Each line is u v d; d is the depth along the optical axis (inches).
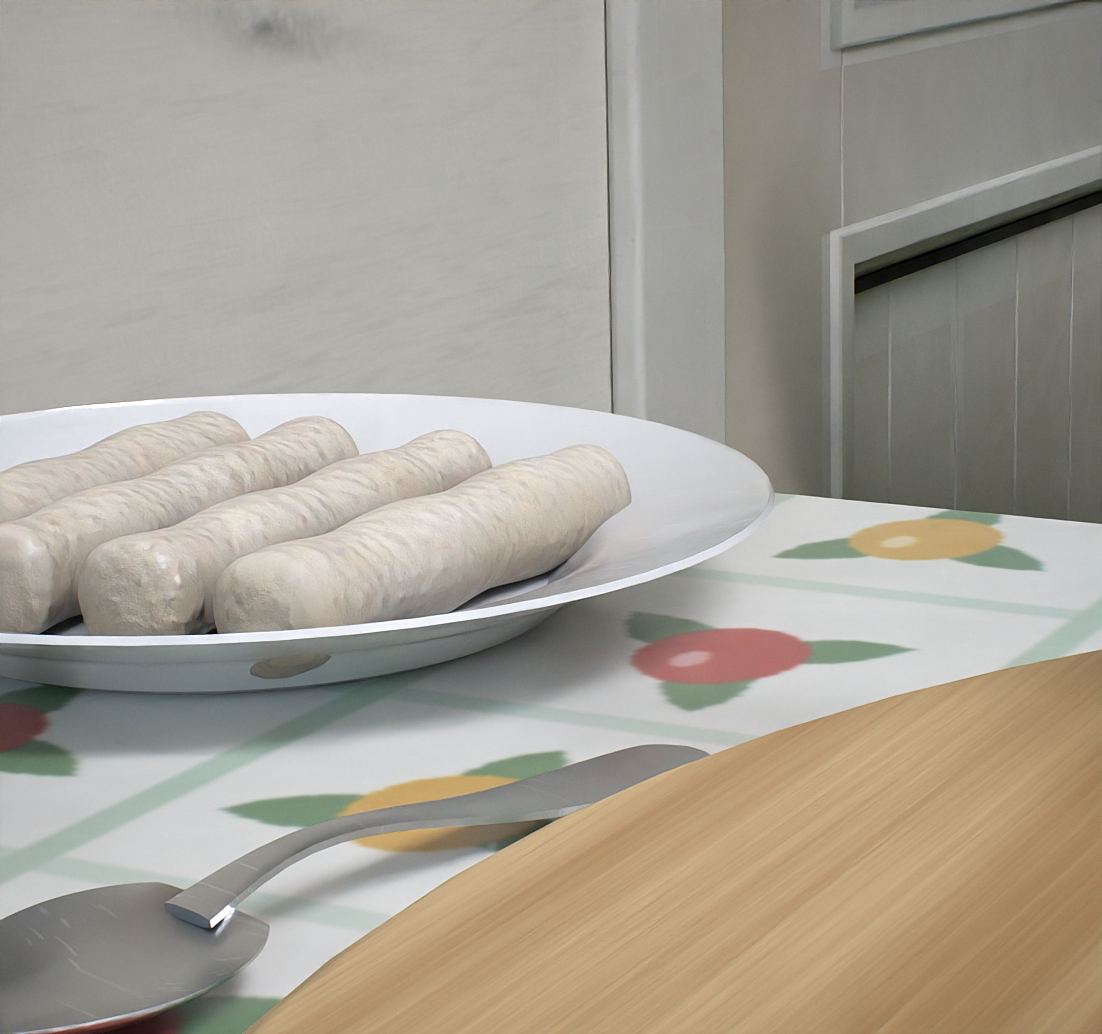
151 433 22.70
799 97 43.45
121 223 29.70
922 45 47.30
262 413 24.68
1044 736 15.59
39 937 14.61
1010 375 54.14
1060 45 52.74
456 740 18.36
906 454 50.18
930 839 14.09
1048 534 23.13
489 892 13.53
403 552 19.63
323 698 19.29
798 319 44.10
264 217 31.84
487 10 35.45
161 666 18.93
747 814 14.49
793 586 21.77
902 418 49.89
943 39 48.04
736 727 18.50
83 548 20.13
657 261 38.79
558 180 37.31
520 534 20.72
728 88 41.41
